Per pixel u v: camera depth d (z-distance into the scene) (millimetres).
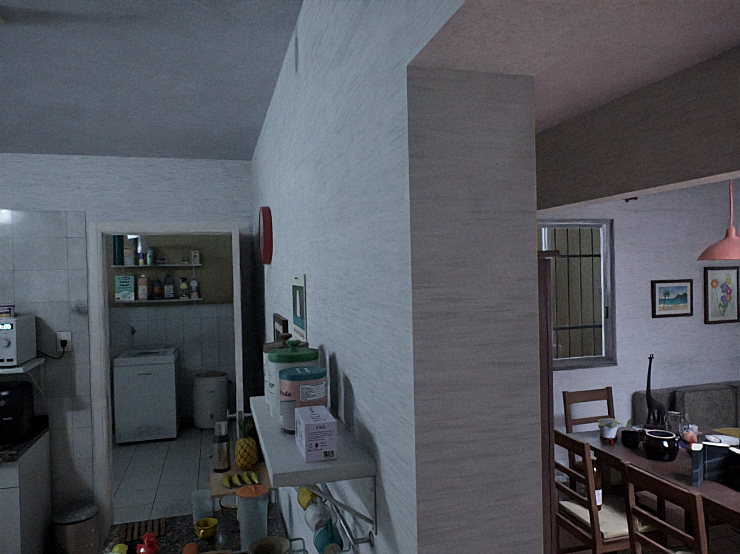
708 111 2102
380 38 879
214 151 3480
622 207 4623
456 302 789
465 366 793
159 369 6020
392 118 831
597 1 593
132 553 1814
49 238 3447
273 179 2467
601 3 598
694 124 2164
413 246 770
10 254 3389
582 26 654
